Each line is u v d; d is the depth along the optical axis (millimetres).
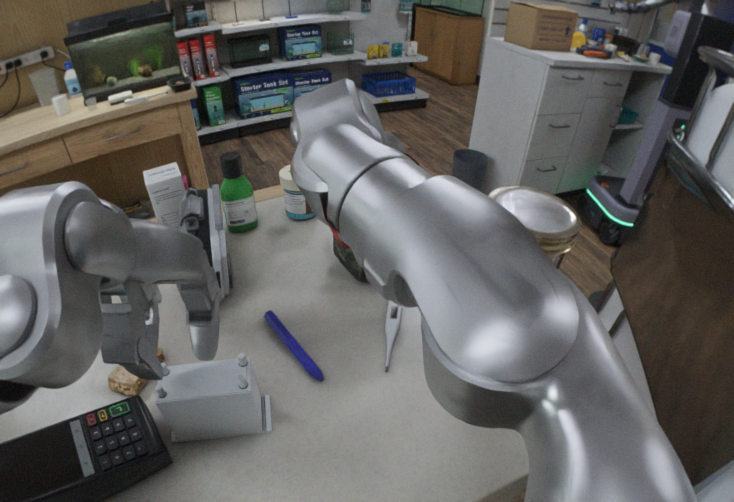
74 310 173
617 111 1970
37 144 1263
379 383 444
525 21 1639
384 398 432
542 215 340
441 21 3722
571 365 141
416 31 4154
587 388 136
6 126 1348
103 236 190
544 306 144
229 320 512
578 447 125
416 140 2988
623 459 116
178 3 2490
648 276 921
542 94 1731
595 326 147
